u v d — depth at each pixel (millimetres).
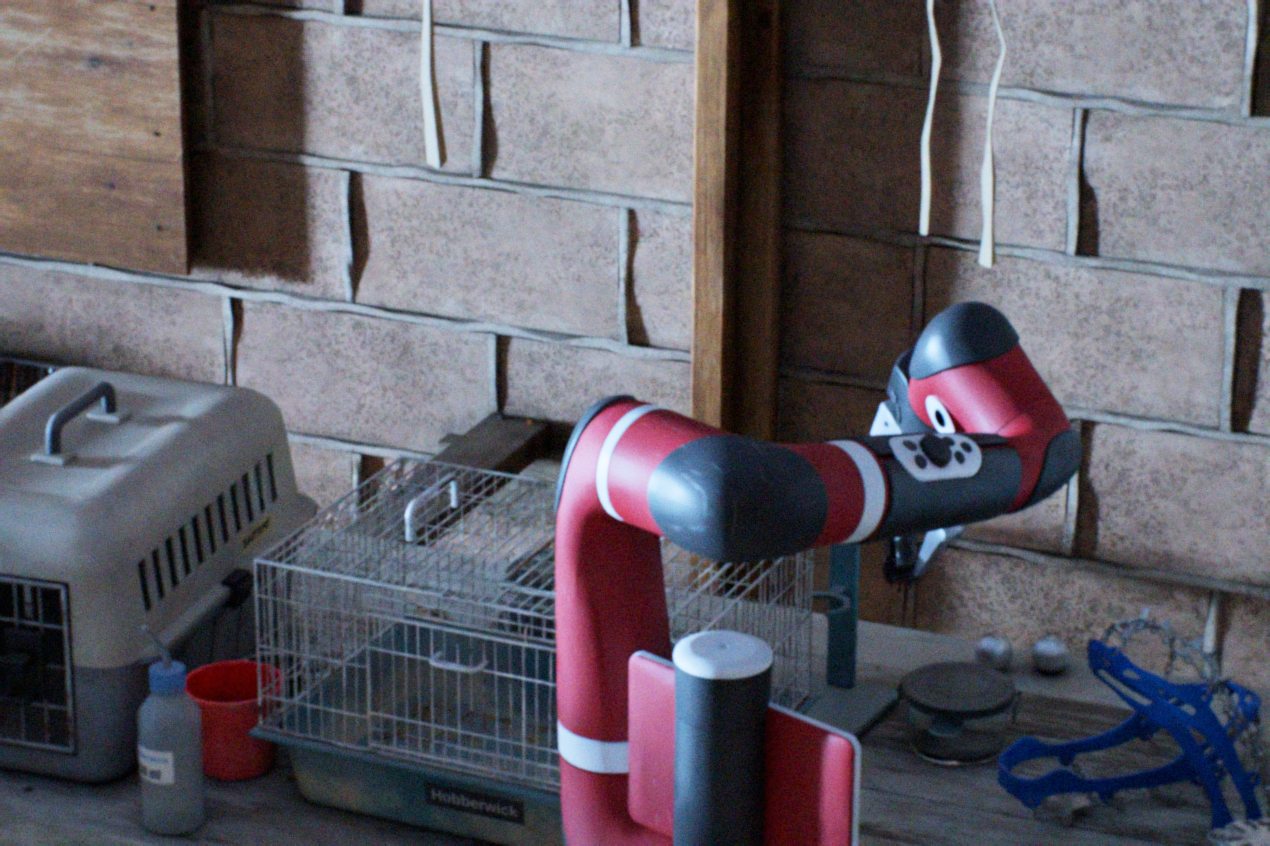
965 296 4409
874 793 3579
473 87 4579
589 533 3003
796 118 4416
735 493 2858
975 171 4346
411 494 4443
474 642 3741
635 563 3032
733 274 4453
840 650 3775
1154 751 3676
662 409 2969
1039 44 4259
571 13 4488
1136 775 3490
